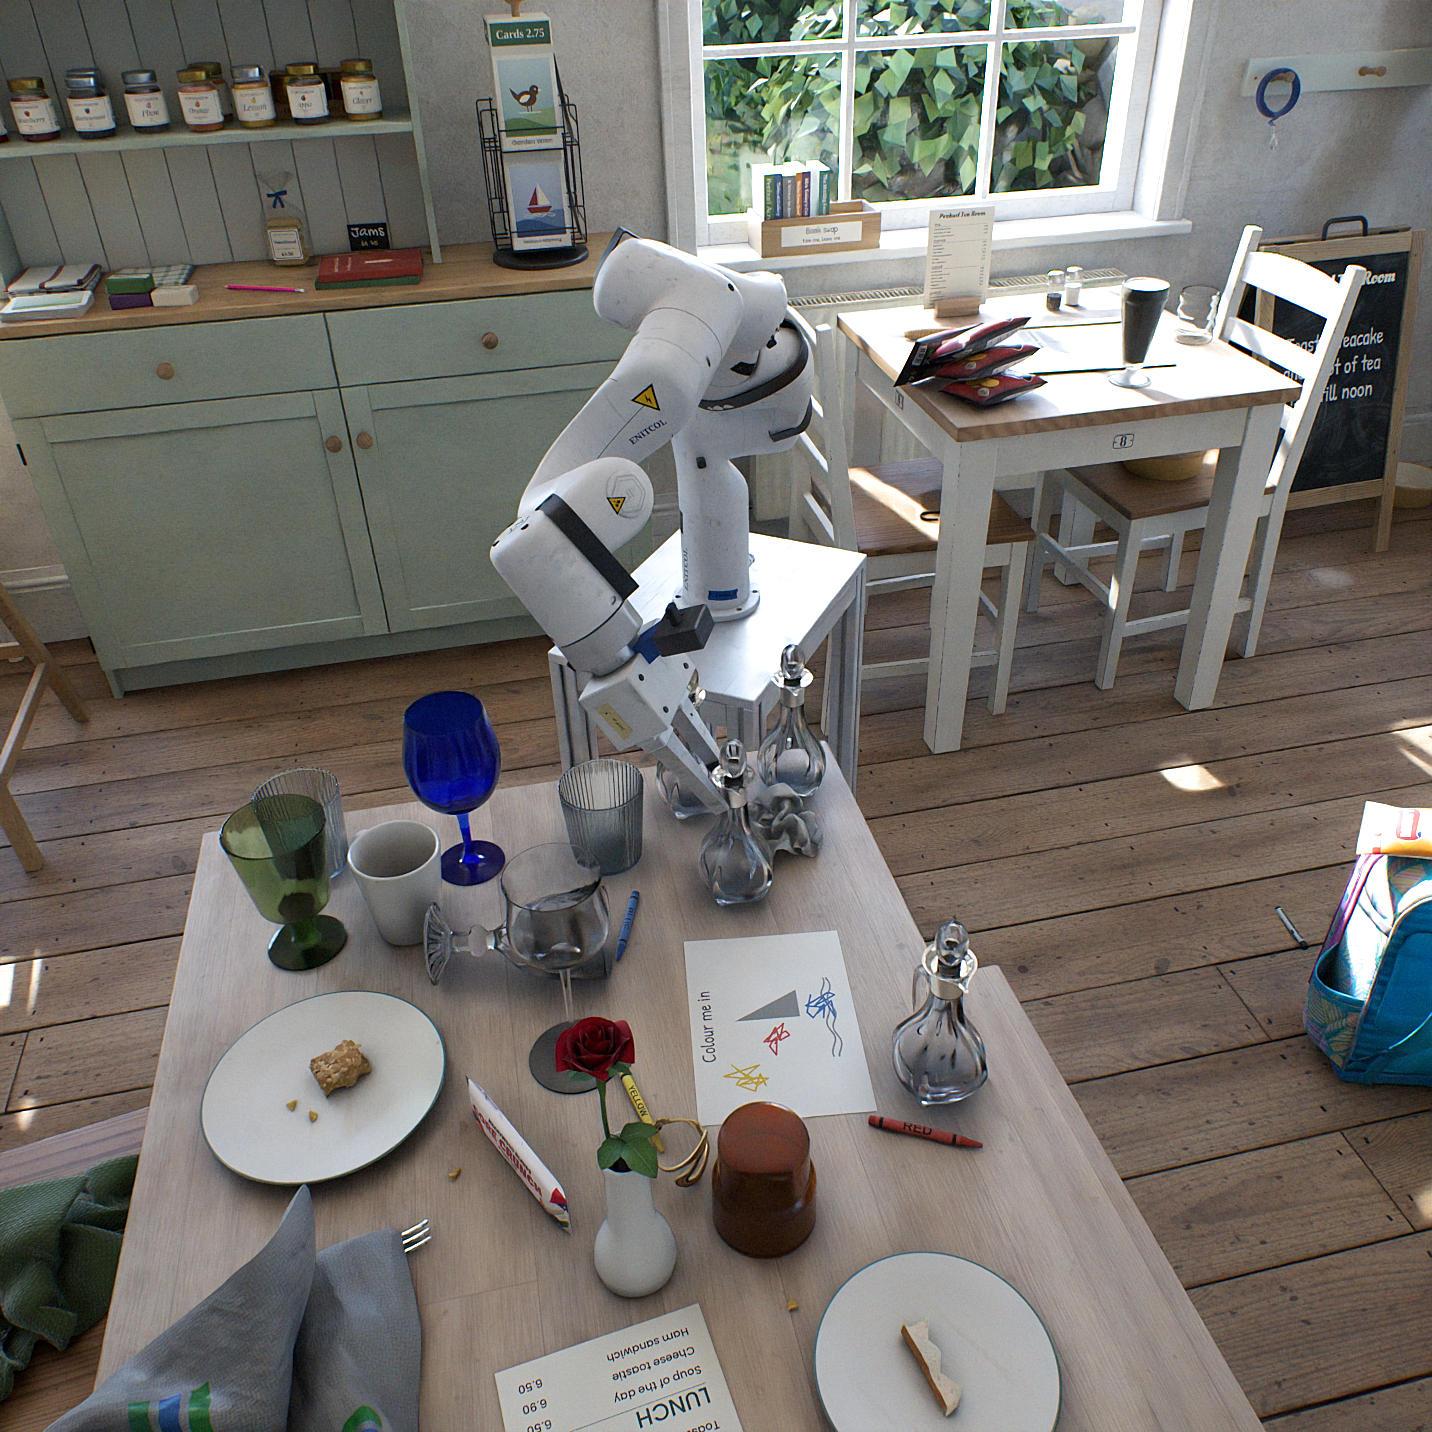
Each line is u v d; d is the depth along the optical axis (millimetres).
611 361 2725
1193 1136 1874
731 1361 859
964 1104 1030
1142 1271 1218
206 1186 982
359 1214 959
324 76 2556
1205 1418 1103
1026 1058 1434
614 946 1188
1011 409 2289
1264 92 3064
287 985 1156
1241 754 2652
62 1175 1335
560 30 2666
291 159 2677
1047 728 2746
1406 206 3343
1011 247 3108
